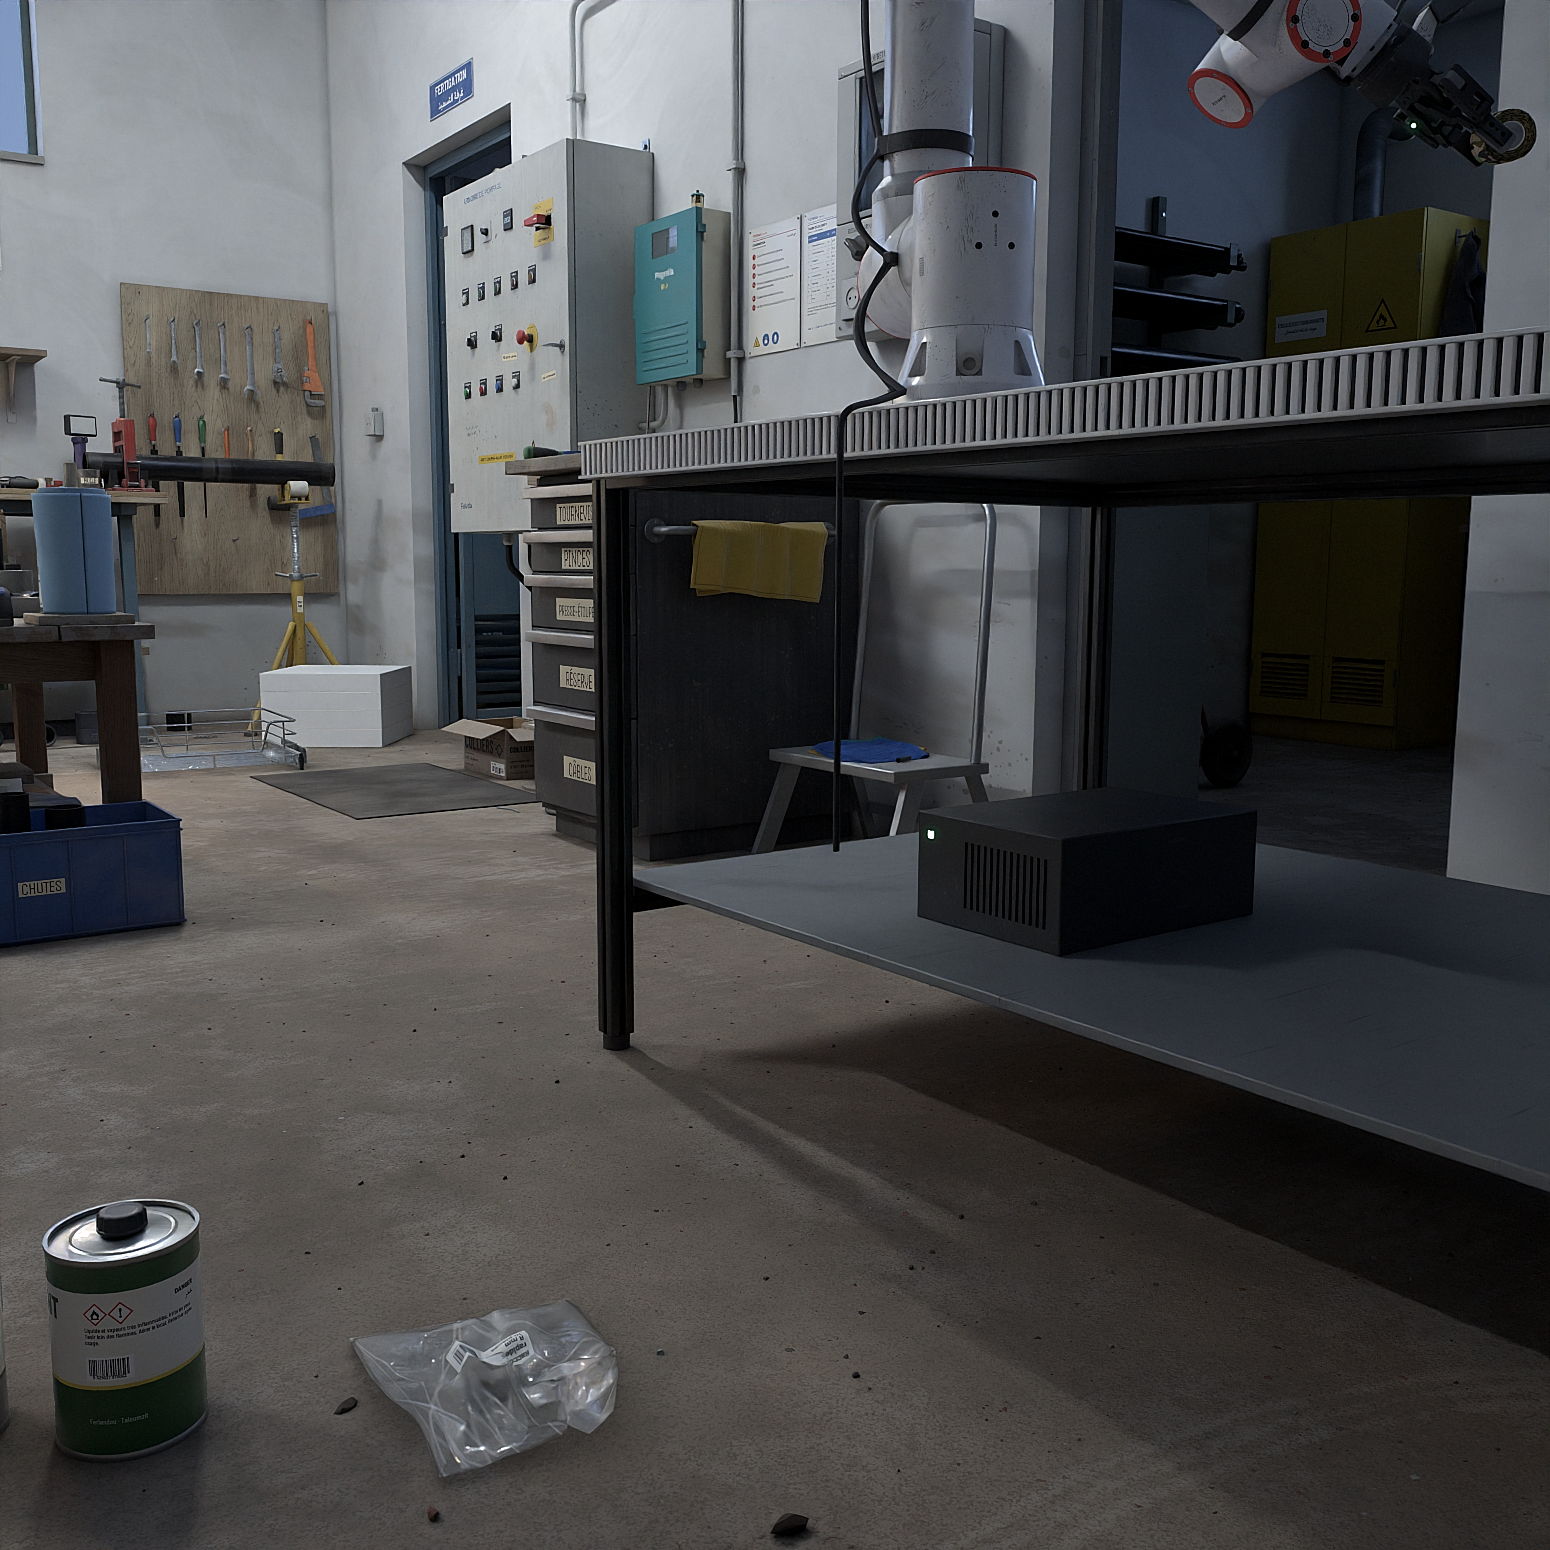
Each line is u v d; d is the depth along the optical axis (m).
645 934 2.608
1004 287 1.399
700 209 3.716
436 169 5.389
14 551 5.531
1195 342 5.311
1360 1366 1.216
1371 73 1.579
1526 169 2.153
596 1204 1.515
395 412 5.661
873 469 1.472
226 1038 2.033
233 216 5.833
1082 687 2.485
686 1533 1.003
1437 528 5.198
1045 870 1.589
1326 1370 1.210
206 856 3.272
